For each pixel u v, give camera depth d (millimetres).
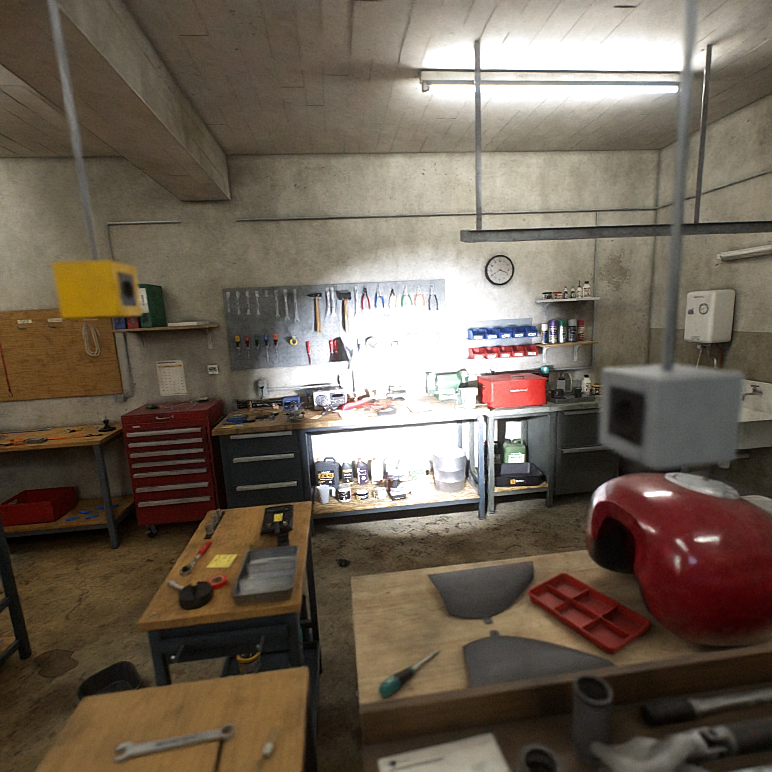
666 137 3443
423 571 1470
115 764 786
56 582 2859
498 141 3346
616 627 1142
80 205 3286
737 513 1062
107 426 3349
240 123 2813
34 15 1299
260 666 1874
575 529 3190
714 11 1946
